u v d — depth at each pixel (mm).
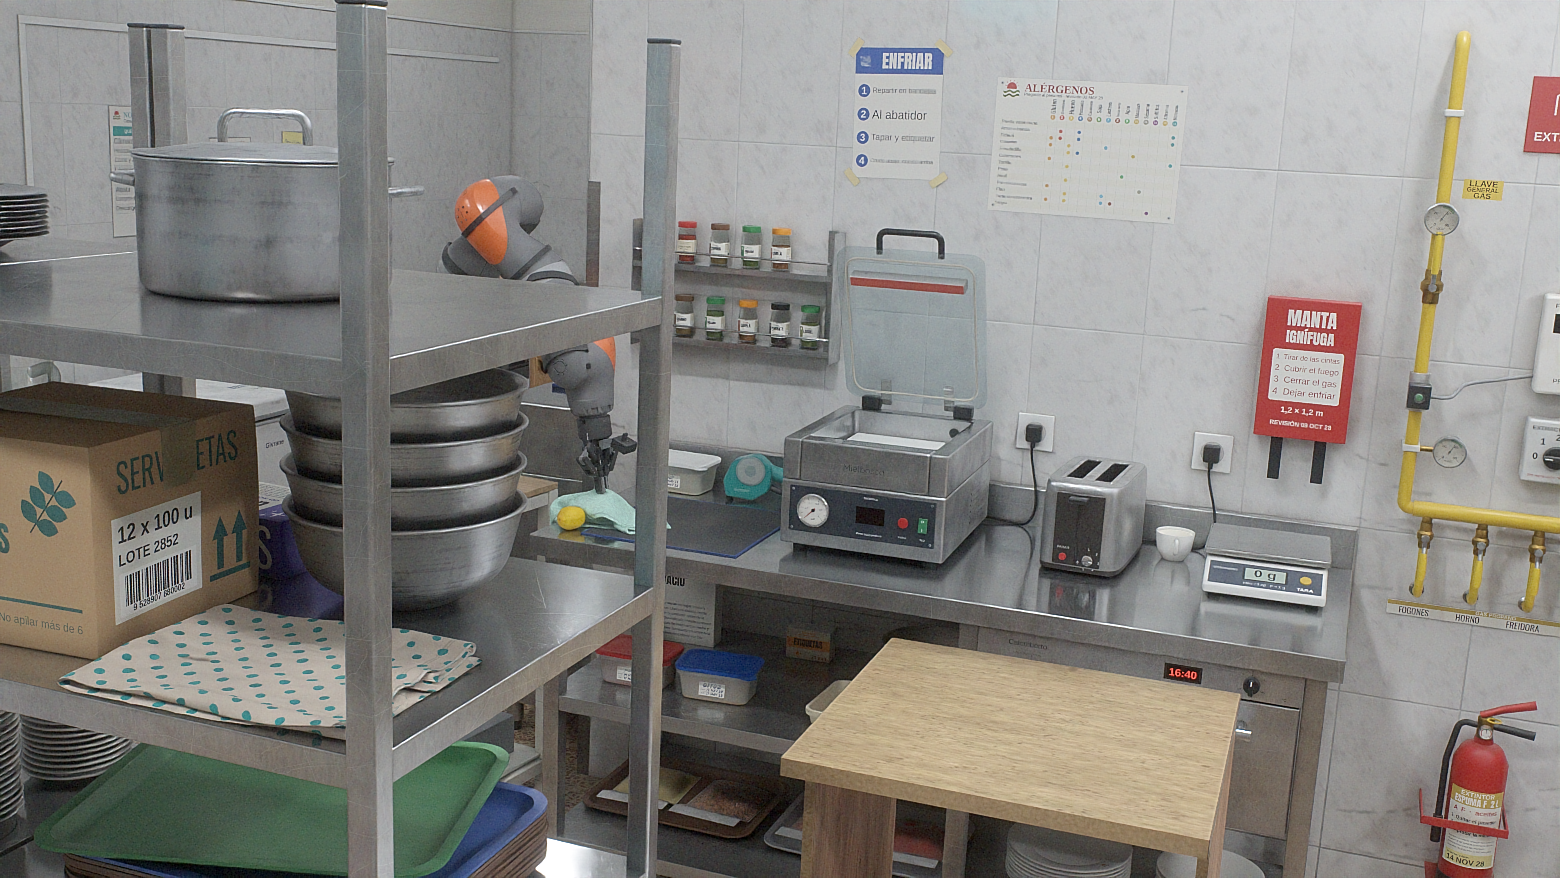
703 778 3830
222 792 1723
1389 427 3309
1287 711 2847
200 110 5376
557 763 3464
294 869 1525
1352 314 3246
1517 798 3348
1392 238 3241
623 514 3442
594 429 3398
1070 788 2229
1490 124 3138
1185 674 2901
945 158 3551
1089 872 3248
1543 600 3260
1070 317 3512
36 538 1393
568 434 4203
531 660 1453
